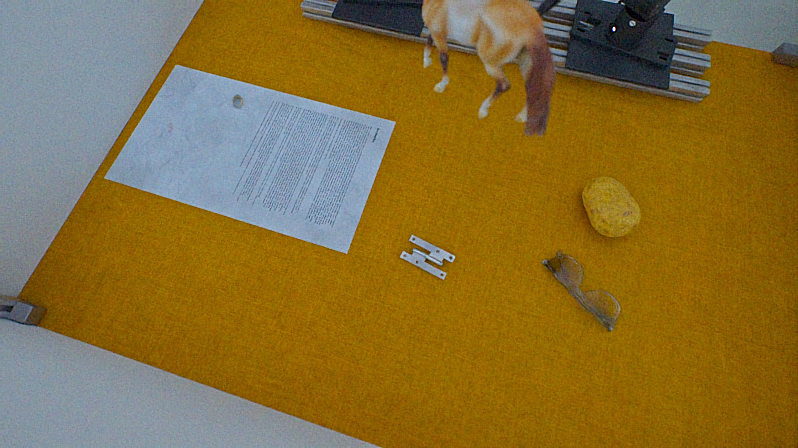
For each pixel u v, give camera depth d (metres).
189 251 0.633
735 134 0.686
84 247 0.639
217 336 0.585
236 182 0.674
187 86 0.749
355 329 0.584
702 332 0.572
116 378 0.450
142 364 0.565
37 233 0.615
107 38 0.640
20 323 0.576
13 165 0.555
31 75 0.546
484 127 0.702
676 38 0.705
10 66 0.519
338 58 0.765
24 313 0.576
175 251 0.633
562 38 0.738
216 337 0.584
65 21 0.570
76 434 0.277
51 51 0.563
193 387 0.526
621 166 0.669
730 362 0.557
